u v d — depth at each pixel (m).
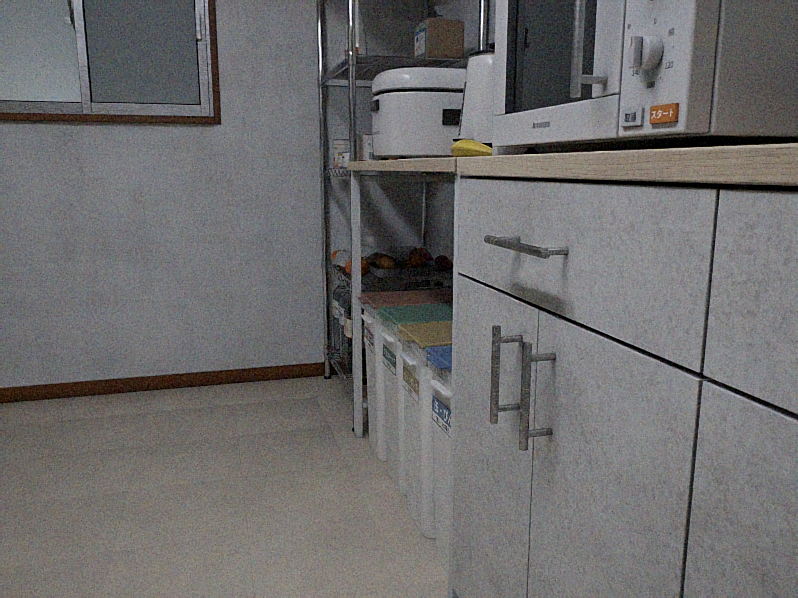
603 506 0.762
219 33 2.514
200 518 1.704
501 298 1.005
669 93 0.676
